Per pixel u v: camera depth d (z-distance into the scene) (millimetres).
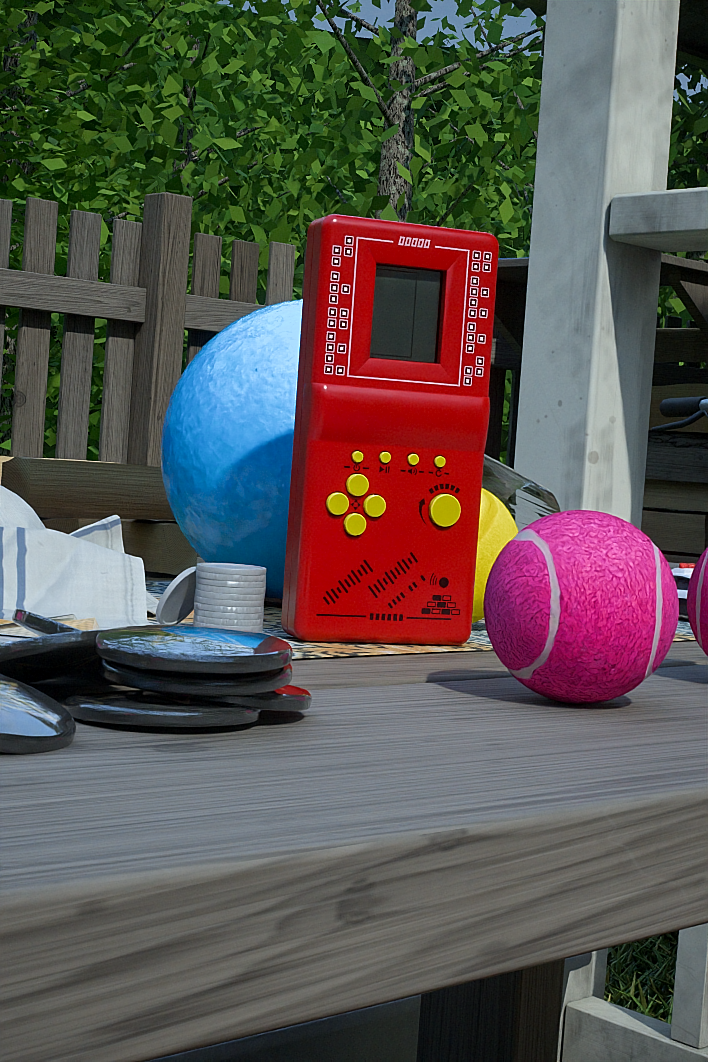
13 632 596
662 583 554
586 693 557
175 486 827
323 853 343
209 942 323
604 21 1448
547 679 555
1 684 447
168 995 317
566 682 553
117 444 4112
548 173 1491
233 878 326
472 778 426
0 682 449
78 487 3037
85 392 4036
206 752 436
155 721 456
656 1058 1413
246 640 476
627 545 553
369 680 596
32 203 3894
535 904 390
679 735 519
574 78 1471
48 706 444
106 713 459
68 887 301
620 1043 1442
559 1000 1051
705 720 554
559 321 1478
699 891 436
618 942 414
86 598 720
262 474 788
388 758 446
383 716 517
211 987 324
